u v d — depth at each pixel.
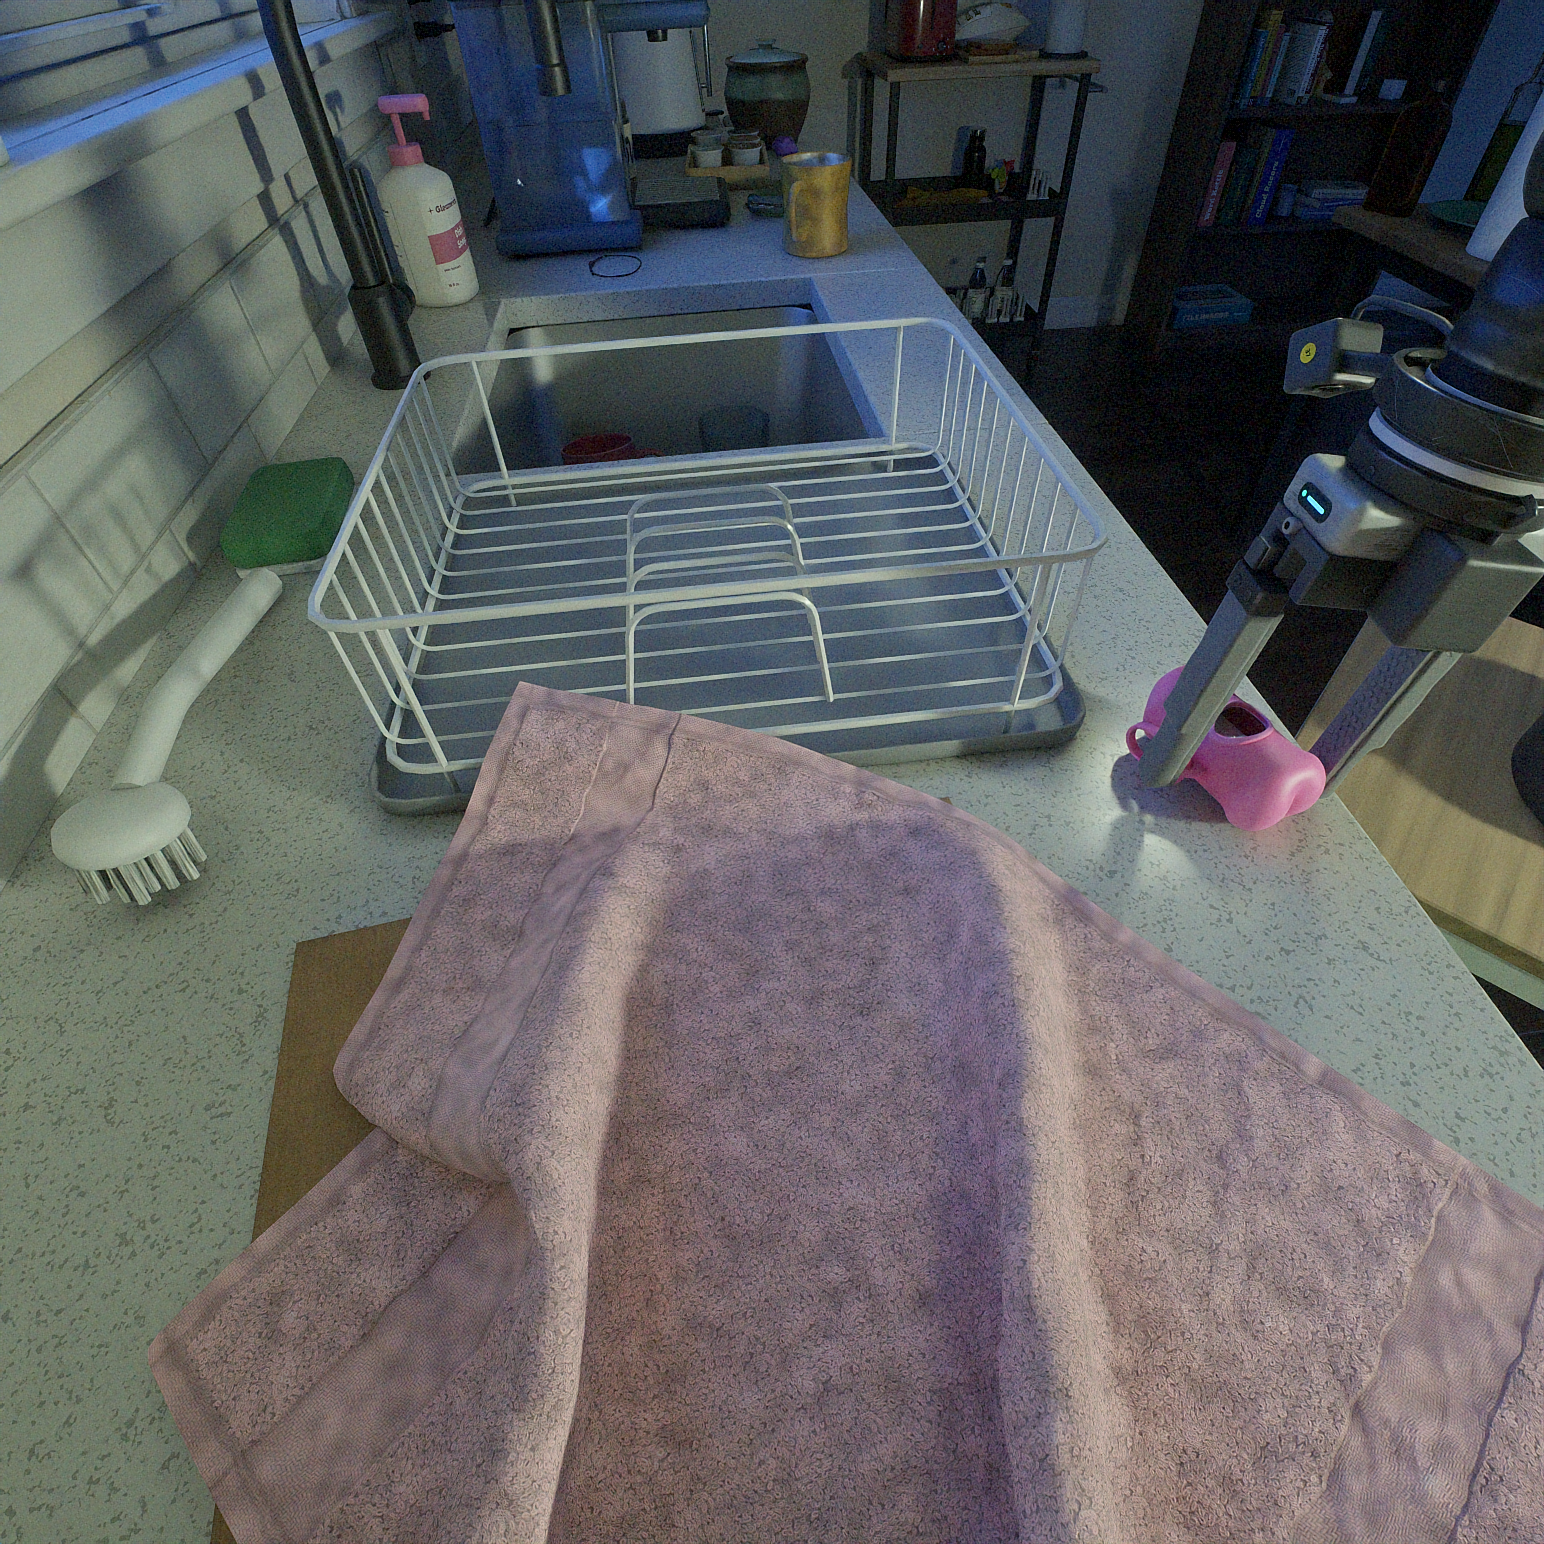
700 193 1.068
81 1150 0.290
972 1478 0.219
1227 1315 0.241
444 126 1.281
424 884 0.366
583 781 0.382
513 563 0.535
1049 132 2.697
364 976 0.332
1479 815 0.547
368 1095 0.284
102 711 0.445
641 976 0.318
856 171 2.720
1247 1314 0.241
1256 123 2.612
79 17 0.587
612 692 0.446
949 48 2.247
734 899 0.346
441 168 1.240
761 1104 0.288
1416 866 0.521
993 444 0.630
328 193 0.639
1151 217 2.901
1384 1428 0.222
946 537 0.539
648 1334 0.242
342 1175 0.275
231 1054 0.314
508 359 0.902
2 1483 0.226
